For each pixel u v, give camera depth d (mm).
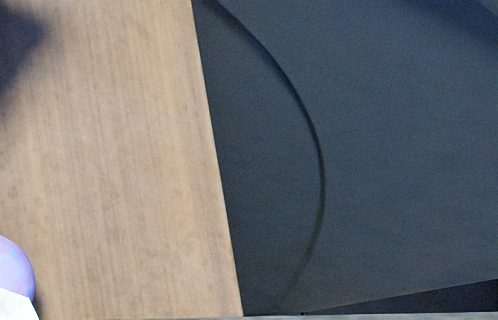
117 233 551
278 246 1242
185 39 589
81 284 538
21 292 486
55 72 551
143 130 568
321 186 1102
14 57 542
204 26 945
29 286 490
